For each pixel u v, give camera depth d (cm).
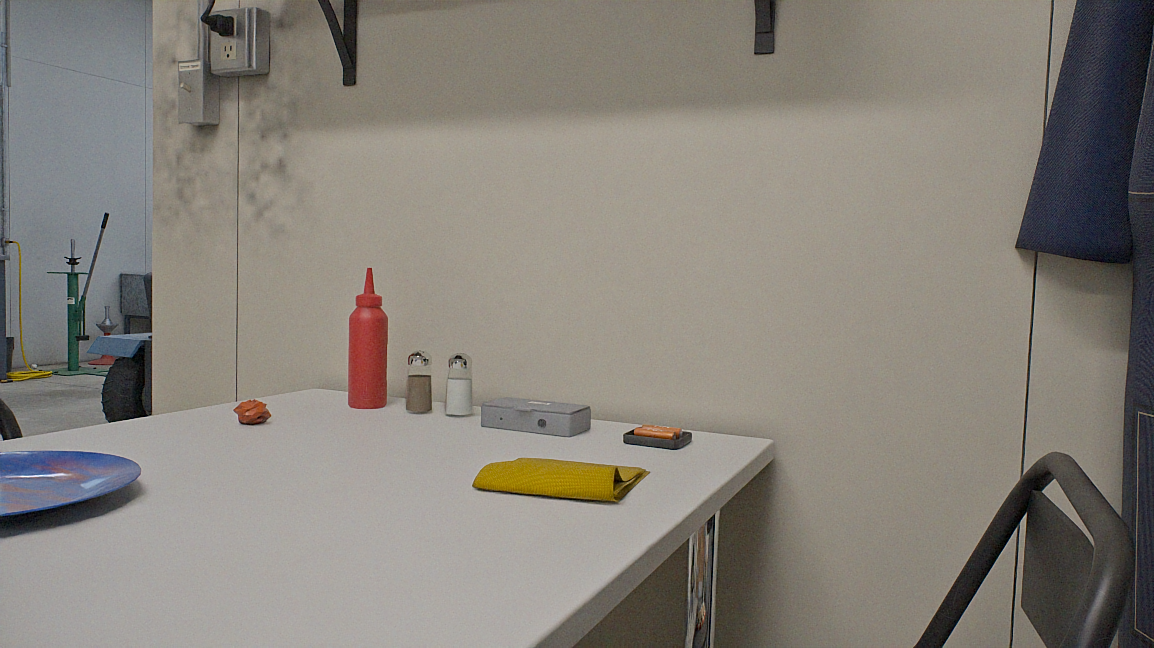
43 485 74.8
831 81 105.2
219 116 148.0
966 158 99.3
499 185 125.4
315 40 138.5
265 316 145.6
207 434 100.7
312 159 139.9
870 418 105.0
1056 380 96.4
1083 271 94.8
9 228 666.6
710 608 104.6
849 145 104.6
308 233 140.9
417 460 90.9
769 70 108.3
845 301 105.6
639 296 117.0
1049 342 96.5
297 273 142.2
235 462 87.5
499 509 73.6
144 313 740.4
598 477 76.6
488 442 101.2
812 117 106.3
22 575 55.3
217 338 150.5
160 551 60.6
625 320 118.0
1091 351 94.9
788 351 108.8
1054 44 95.1
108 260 744.6
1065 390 96.1
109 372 412.8
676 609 116.7
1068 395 96.0
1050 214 92.2
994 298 98.7
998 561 99.7
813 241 106.9
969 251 99.6
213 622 49.1
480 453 95.2
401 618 50.5
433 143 129.9
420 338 132.4
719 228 111.9
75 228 715.4
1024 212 96.4
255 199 145.4
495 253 126.2
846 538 106.8
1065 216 90.1
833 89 105.1
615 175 117.7
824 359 107.0
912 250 102.2
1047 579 75.6
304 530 66.3
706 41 111.5
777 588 110.7
